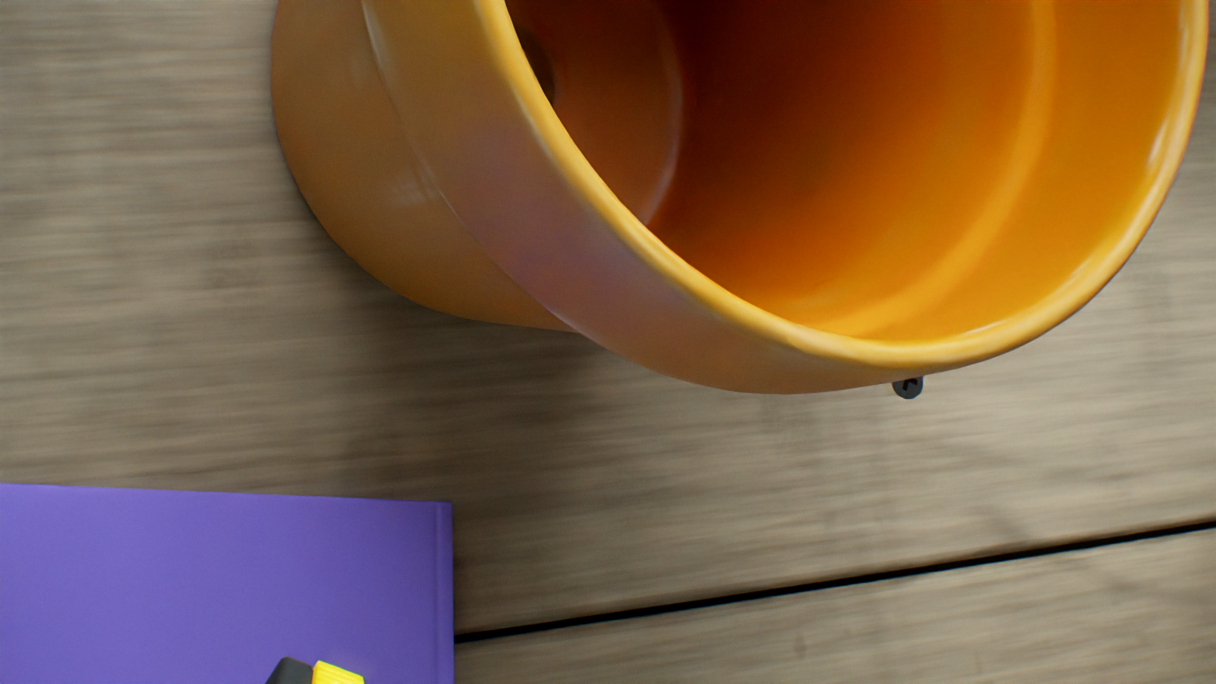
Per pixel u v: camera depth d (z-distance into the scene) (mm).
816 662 527
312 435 475
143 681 440
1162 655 576
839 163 477
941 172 454
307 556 459
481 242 389
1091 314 578
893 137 469
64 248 455
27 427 447
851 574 535
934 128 461
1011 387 563
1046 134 445
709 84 510
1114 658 568
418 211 426
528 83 357
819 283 447
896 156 466
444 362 492
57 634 433
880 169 467
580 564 501
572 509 502
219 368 467
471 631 488
